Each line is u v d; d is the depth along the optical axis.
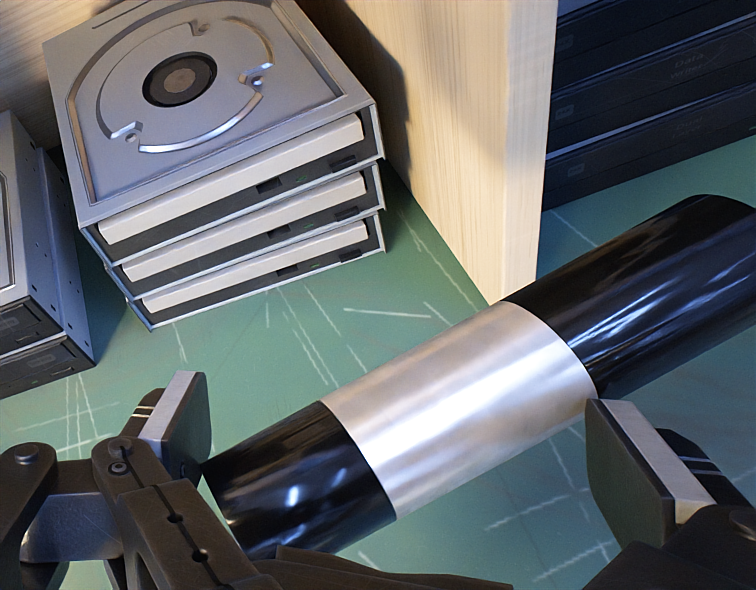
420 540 0.279
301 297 0.372
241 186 0.307
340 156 0.306
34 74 0.500
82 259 0.462
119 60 0.385
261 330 0.370
